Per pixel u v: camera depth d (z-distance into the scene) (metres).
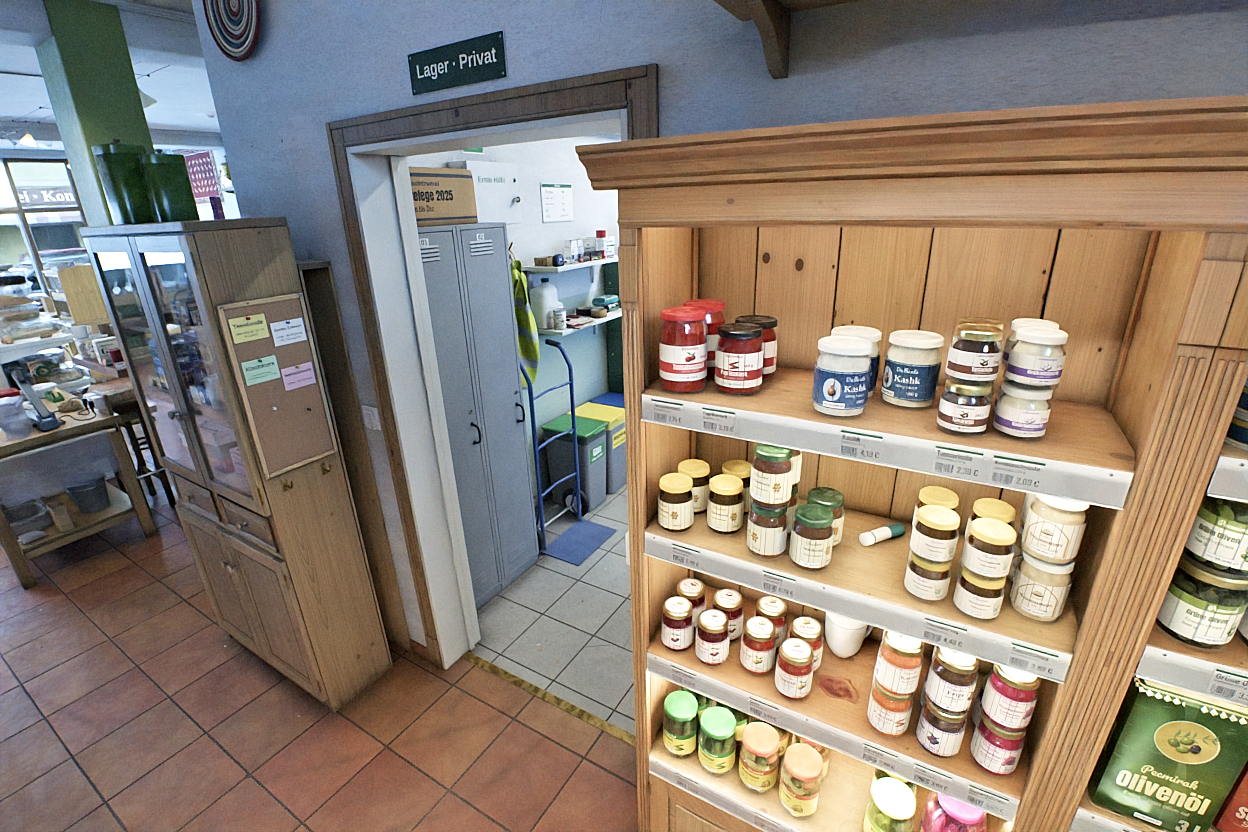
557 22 1.200
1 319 3.966
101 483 3.279
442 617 2.308
